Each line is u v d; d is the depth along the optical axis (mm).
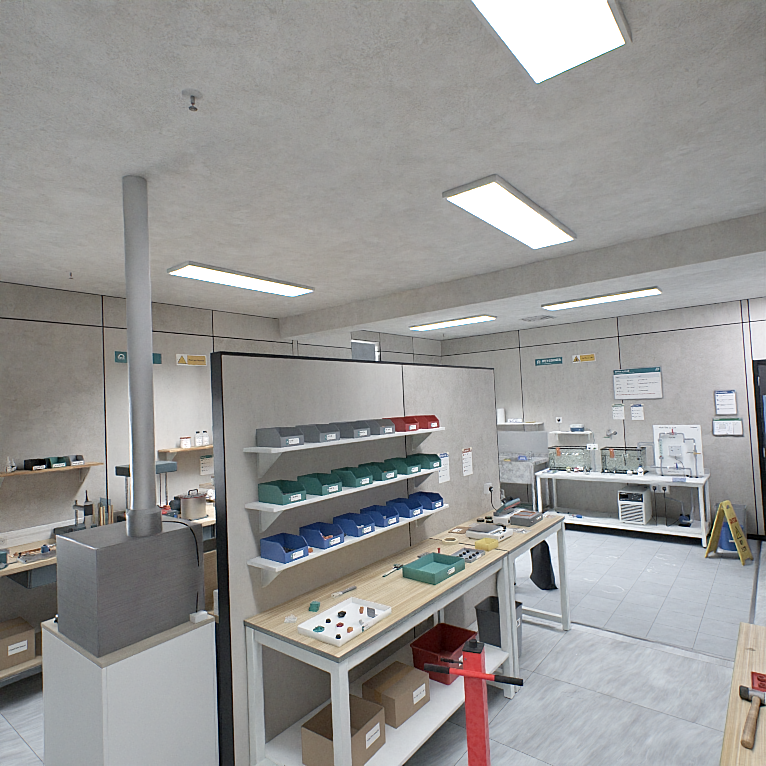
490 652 3028
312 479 2452
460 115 1839
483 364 8153
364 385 3017
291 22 1360
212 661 2232
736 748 1289
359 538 2592
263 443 2305
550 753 2541
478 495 4066
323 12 1330
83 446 4125
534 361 7614
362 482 2643
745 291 5501
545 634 3803
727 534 5561
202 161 2090
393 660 2986
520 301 4230
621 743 2592
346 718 1901
